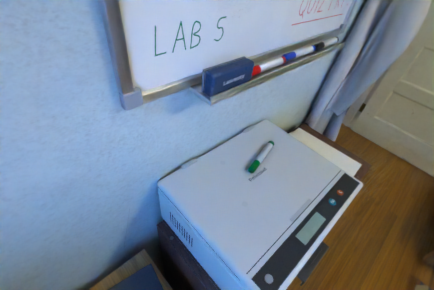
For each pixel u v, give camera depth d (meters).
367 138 2.316
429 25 1.667
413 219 1.714
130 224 0.575
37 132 0.302
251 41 0.487
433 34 1.672
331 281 1.339
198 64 0.420
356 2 0.718
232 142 0.647
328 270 1.381
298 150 0.657
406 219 1.707
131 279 0.557
